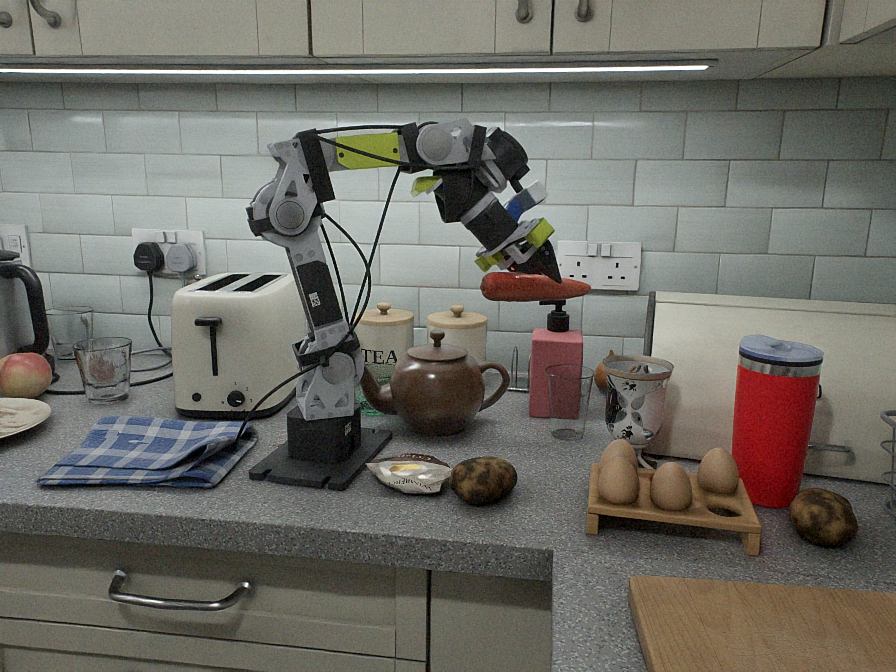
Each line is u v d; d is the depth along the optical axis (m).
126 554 0.865
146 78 1.241
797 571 0.690
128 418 0.978
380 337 1.197
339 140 0.825
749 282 1.228
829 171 1.170
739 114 1.171
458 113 1.240
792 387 0.772
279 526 0.765
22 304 1.239
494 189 0.944
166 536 0.789
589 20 0.881
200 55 0.966
